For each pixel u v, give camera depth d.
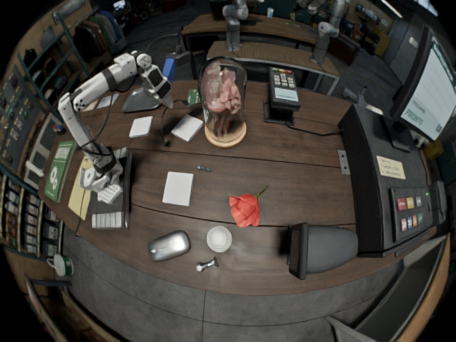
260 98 0.501
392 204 0.221
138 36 3.466
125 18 2.948
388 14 1.963
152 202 0.351
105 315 0.677
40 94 0.513
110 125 0.466
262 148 0.417
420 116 0.171
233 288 0.272
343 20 3.090
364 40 3.294
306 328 0.769
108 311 0.718
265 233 0.325
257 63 2.208
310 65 1.154
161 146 0.420
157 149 0.416
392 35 2.431
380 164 0.275
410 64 2.087
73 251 0.933
